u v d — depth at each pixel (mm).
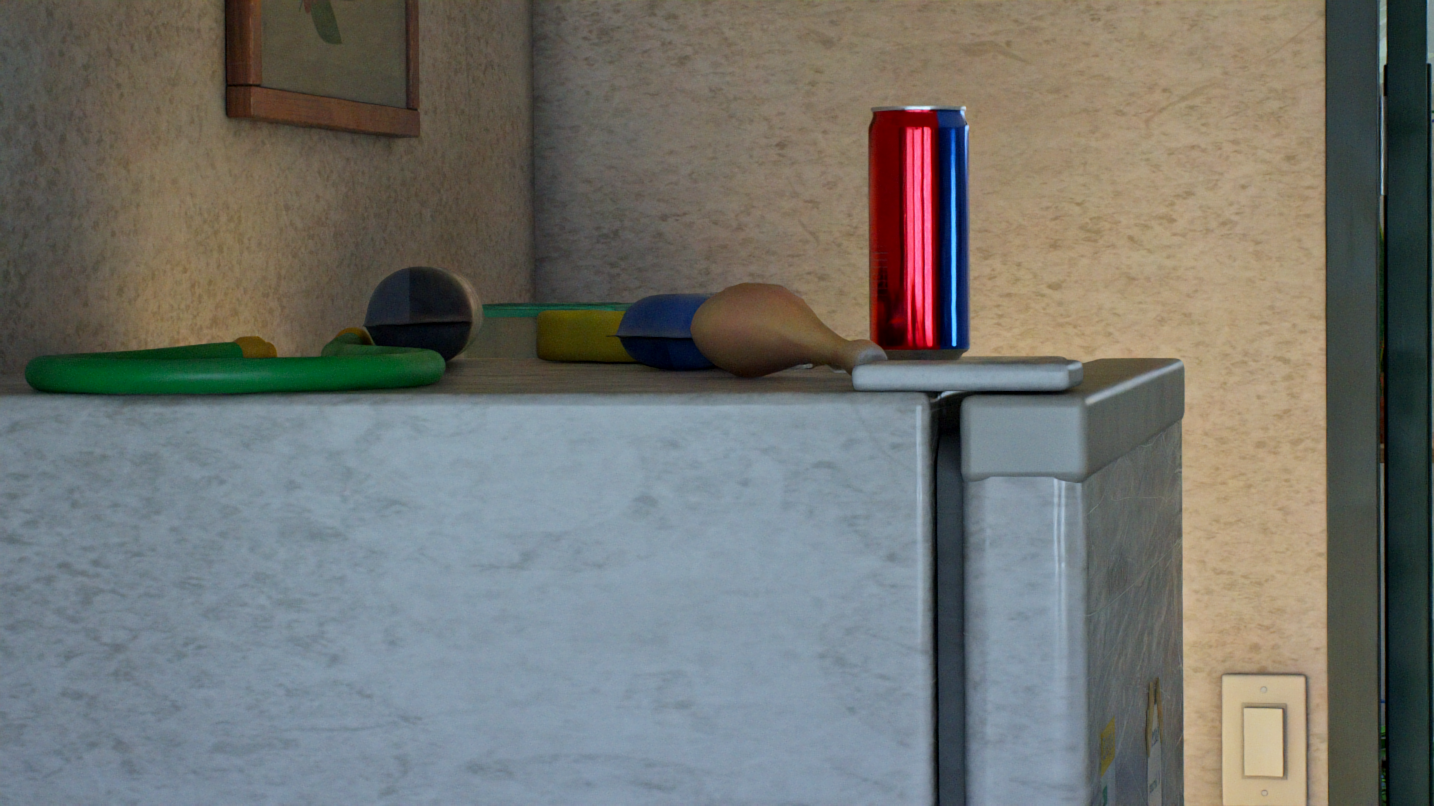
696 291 3505
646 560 1686
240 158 2658
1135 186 3427
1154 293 3428
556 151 3525
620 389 1735
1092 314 3439
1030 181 3445
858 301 3478
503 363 2238
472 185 3300
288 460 1715
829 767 1674
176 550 1726
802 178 3483
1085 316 3440
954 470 1672
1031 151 3443
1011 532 1656
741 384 1793
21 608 1741
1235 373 3417
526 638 1697
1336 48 3386
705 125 3498
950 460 1674
